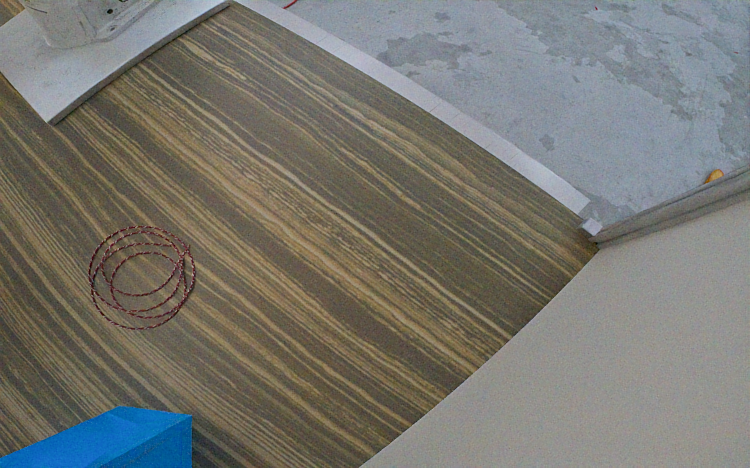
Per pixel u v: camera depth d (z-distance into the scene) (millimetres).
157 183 490
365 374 439
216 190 488
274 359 442
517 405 285
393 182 492
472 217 482
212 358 441
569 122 1301
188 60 536
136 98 521
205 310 454
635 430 162
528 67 1354
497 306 458
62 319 447
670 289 253
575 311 367
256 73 529
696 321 197
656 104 1330
